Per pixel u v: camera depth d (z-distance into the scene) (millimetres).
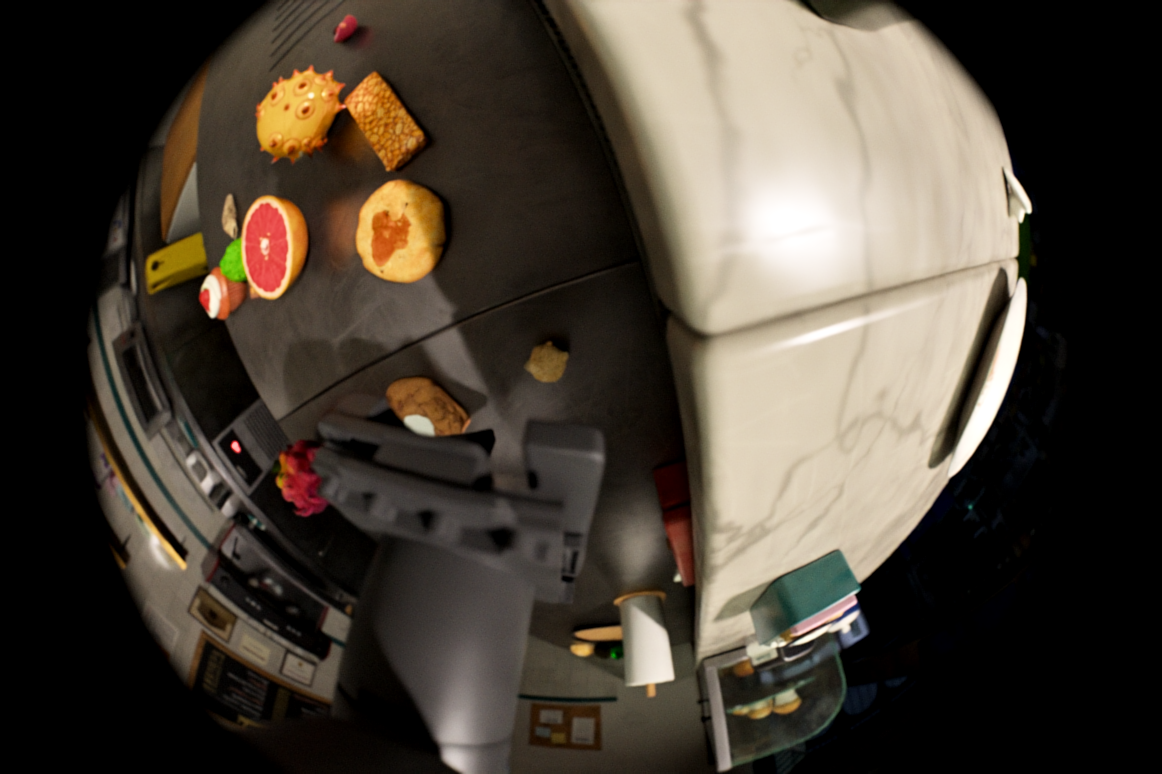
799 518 109
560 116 158
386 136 141
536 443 69
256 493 654
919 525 1804
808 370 67
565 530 99
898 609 2817
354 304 228
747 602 183
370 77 102
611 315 242
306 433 319
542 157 176
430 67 118
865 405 74
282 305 218
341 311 231
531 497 65
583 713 1275
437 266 217
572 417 295
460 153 169
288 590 695
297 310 224
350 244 198
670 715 1102
